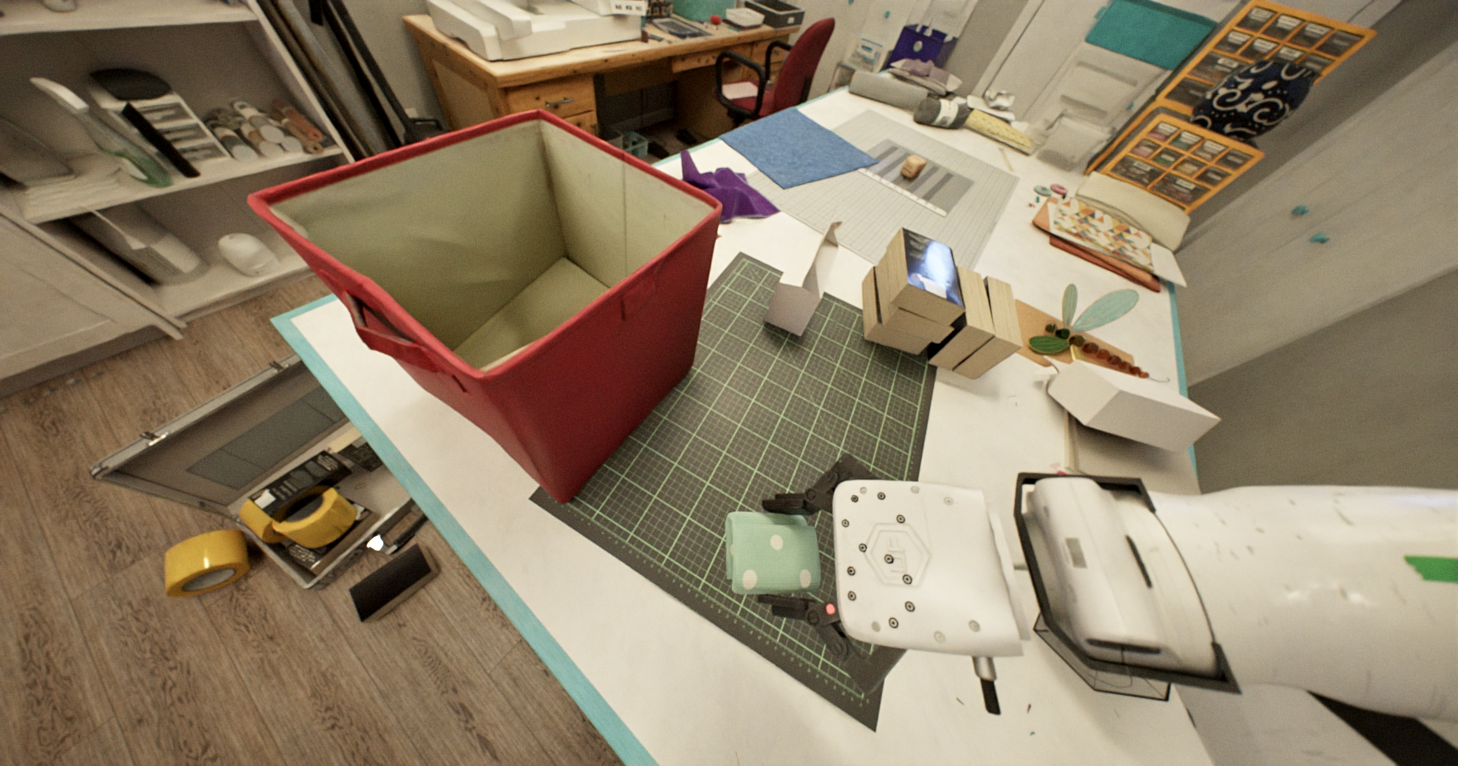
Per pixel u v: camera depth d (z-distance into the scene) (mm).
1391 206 1255
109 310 1198
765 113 2238
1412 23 1589
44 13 936
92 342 1209
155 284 1412
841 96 1491
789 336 670
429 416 485
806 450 543
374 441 456
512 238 490
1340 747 160
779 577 290
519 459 391
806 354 652
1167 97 1210
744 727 361
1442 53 1437
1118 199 1152
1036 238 1056
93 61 1135
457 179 396
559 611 390
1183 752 408
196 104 1319
